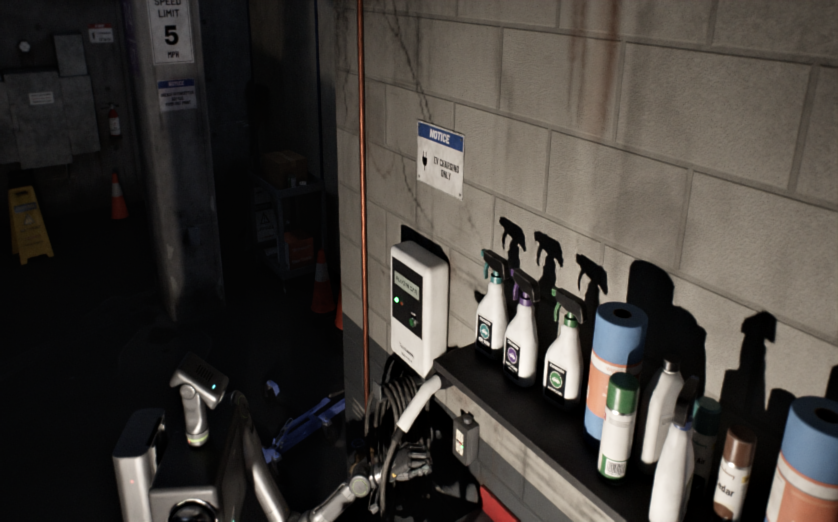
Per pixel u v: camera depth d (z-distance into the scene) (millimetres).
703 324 1315
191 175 4913
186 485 1649
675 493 1174
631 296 1462
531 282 1559
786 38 1085
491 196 1828
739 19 1147
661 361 1306
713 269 1274
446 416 2239
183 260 5050
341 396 4272
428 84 1996
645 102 1343
